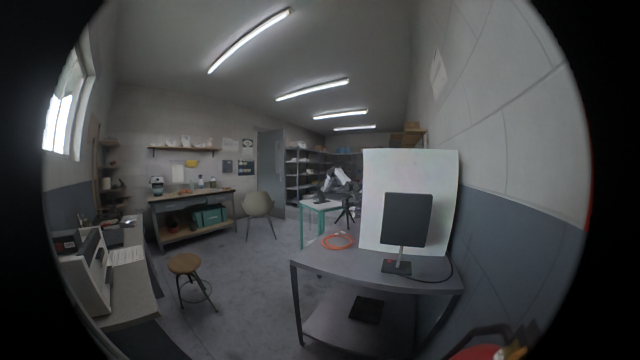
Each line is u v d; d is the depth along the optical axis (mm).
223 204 2876
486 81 209
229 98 2591
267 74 1957
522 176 130
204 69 1475
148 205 1492
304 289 1276
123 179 1092
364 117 4098
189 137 2150
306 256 621
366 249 665
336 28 1087
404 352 379
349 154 6531
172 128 1828
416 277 409
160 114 1575
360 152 5855
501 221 196
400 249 471
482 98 259
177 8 386
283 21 970
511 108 139
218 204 2577
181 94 1841
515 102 118
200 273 1231
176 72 1286
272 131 3426
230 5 628
